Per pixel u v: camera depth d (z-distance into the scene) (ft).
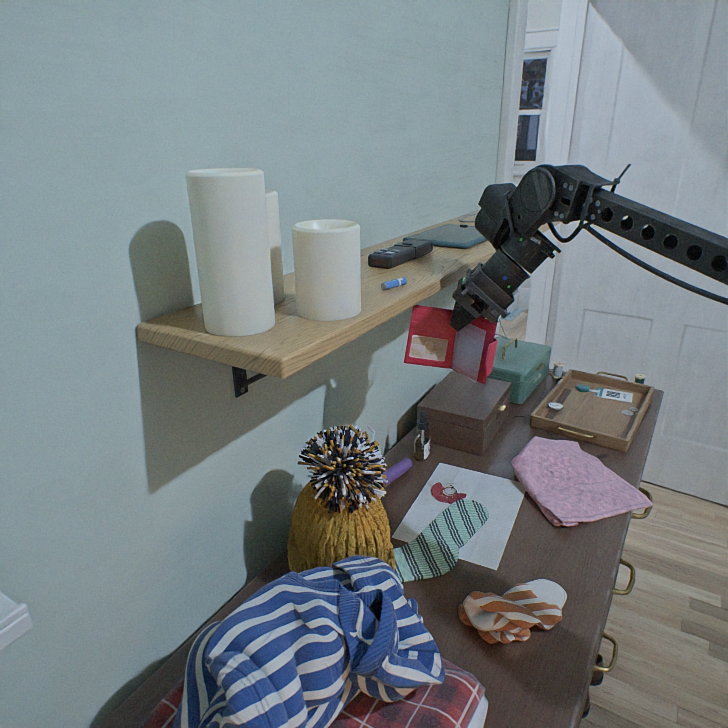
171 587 2.462
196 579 2.593
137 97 1.867
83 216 1.788
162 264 2.085
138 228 1.968
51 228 1.709
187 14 1.968
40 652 1.964
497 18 4.300
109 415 2.016
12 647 1.869
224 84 2.169
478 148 4.483
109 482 2.073
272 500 2.991
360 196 3.146
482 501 3.378
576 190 2.115
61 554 1.959
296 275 2.034
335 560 2.484
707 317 7.131
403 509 3.318
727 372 7.206
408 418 4.341
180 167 2.069
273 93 2.405
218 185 1.696
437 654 1.996
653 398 4.626
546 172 2.162
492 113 4.593
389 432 4.092
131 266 1.974
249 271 1.822
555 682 2.275
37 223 1.670
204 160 2.158
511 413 4.413
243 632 1.730
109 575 2.157
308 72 2.570
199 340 1.872
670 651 5.652
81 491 1.979
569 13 7.028
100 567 2.113
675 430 7.820
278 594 1.899
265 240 1.851
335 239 1.921
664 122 6.731
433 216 4.014
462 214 4.467
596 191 2.136
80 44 1.675
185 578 2.528
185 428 2.347
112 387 2.004
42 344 1.755
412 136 3.521
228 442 2.597
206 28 2.047
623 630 5.894
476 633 2.499
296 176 2.641
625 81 6.835
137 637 2.346
